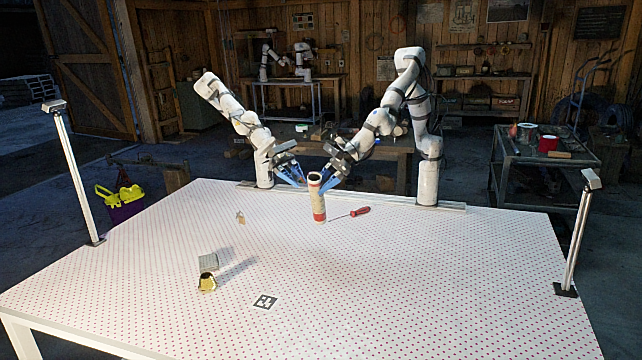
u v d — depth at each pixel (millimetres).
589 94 5144
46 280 1442
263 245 1602
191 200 2065
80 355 2238
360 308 1220
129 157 5823
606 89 6022
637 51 5721
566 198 2789
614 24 5687
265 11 7325
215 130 7149
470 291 1271
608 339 2166
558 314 1155
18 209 4220
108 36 5944
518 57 6248
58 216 4005
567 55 6022
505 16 6095
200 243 1641
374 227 1699
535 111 5896
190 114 6884
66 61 6708
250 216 1856
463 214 1773
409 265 1423
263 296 1297
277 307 1243
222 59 7998
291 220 1798
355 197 1954
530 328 1109
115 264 1521
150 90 6141
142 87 6097
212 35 7716
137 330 1176
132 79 6105
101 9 5807
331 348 1075
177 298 1309
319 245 1582
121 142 6652
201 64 7706
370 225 1718
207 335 1143
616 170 4004
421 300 1242
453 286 1299
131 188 3751
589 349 1030
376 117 1363
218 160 5486
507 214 1753
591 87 6077
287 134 3544
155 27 6466
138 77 6050
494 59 6371
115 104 6532
